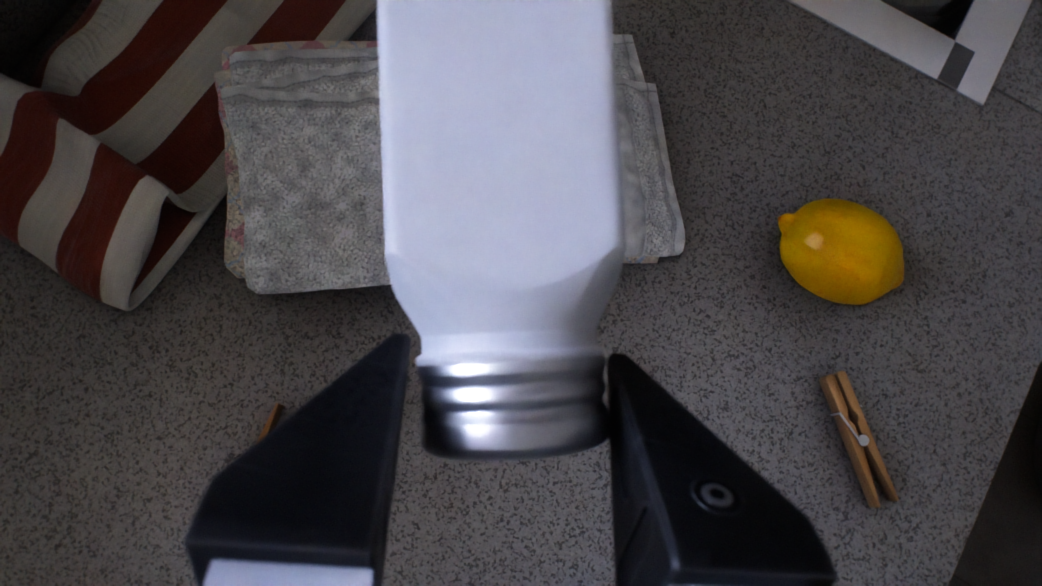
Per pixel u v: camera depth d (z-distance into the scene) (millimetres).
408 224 130
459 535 366
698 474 125
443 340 139
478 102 133
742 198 421
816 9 456
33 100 366
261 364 384
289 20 427
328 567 101
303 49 399
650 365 393
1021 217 426
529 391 133
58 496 362
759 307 404
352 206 376
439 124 132
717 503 118
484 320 133
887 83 446
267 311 392
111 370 380
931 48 452
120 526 360
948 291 412
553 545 367
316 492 108
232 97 376
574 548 367
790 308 405
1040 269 418
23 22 410
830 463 383
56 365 379
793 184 425
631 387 148
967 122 441
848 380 384
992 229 423
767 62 446
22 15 407
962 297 411
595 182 133
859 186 427
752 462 382
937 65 449
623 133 398
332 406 127
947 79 446
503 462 376
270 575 99
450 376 136
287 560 100
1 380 376
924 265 415
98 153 360
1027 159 436
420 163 131
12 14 402
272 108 381
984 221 424
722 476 125
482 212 131
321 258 363
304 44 414
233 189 382
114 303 376
